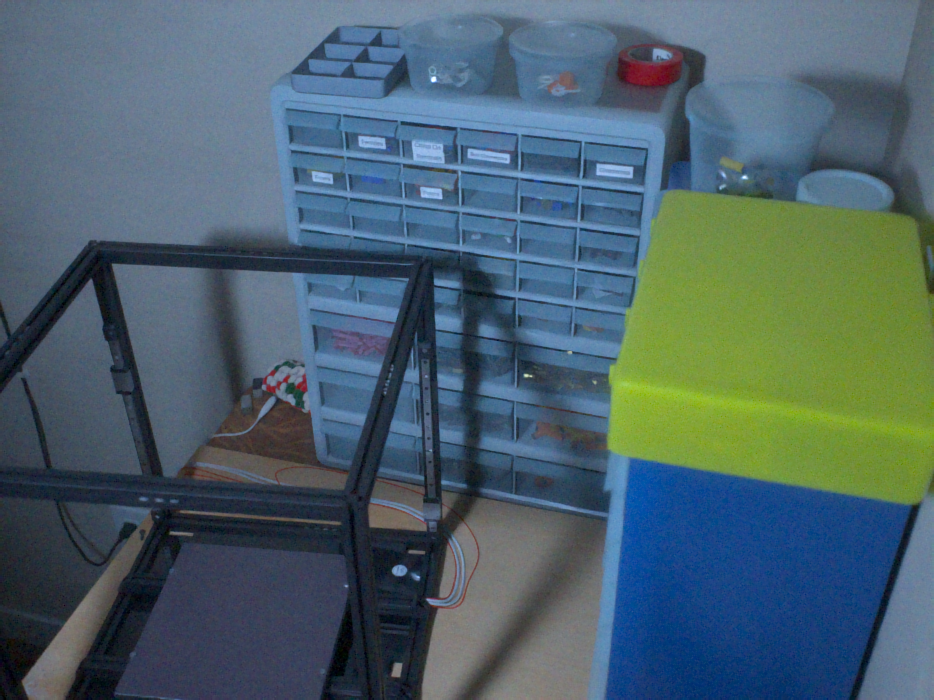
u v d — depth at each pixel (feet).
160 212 4.209
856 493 1.753
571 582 3.449
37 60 3.958
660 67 3.021
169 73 3.827
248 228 4.130
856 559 2.028
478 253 3.239
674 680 2.351
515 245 3.250
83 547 5.688
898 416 1.671
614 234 3.212
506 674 3.154
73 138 4.120
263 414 4.228
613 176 3.010
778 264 2.070
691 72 3.288
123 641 3.241
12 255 4.580
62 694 3.118
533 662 3.188
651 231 2.312
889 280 2.015
